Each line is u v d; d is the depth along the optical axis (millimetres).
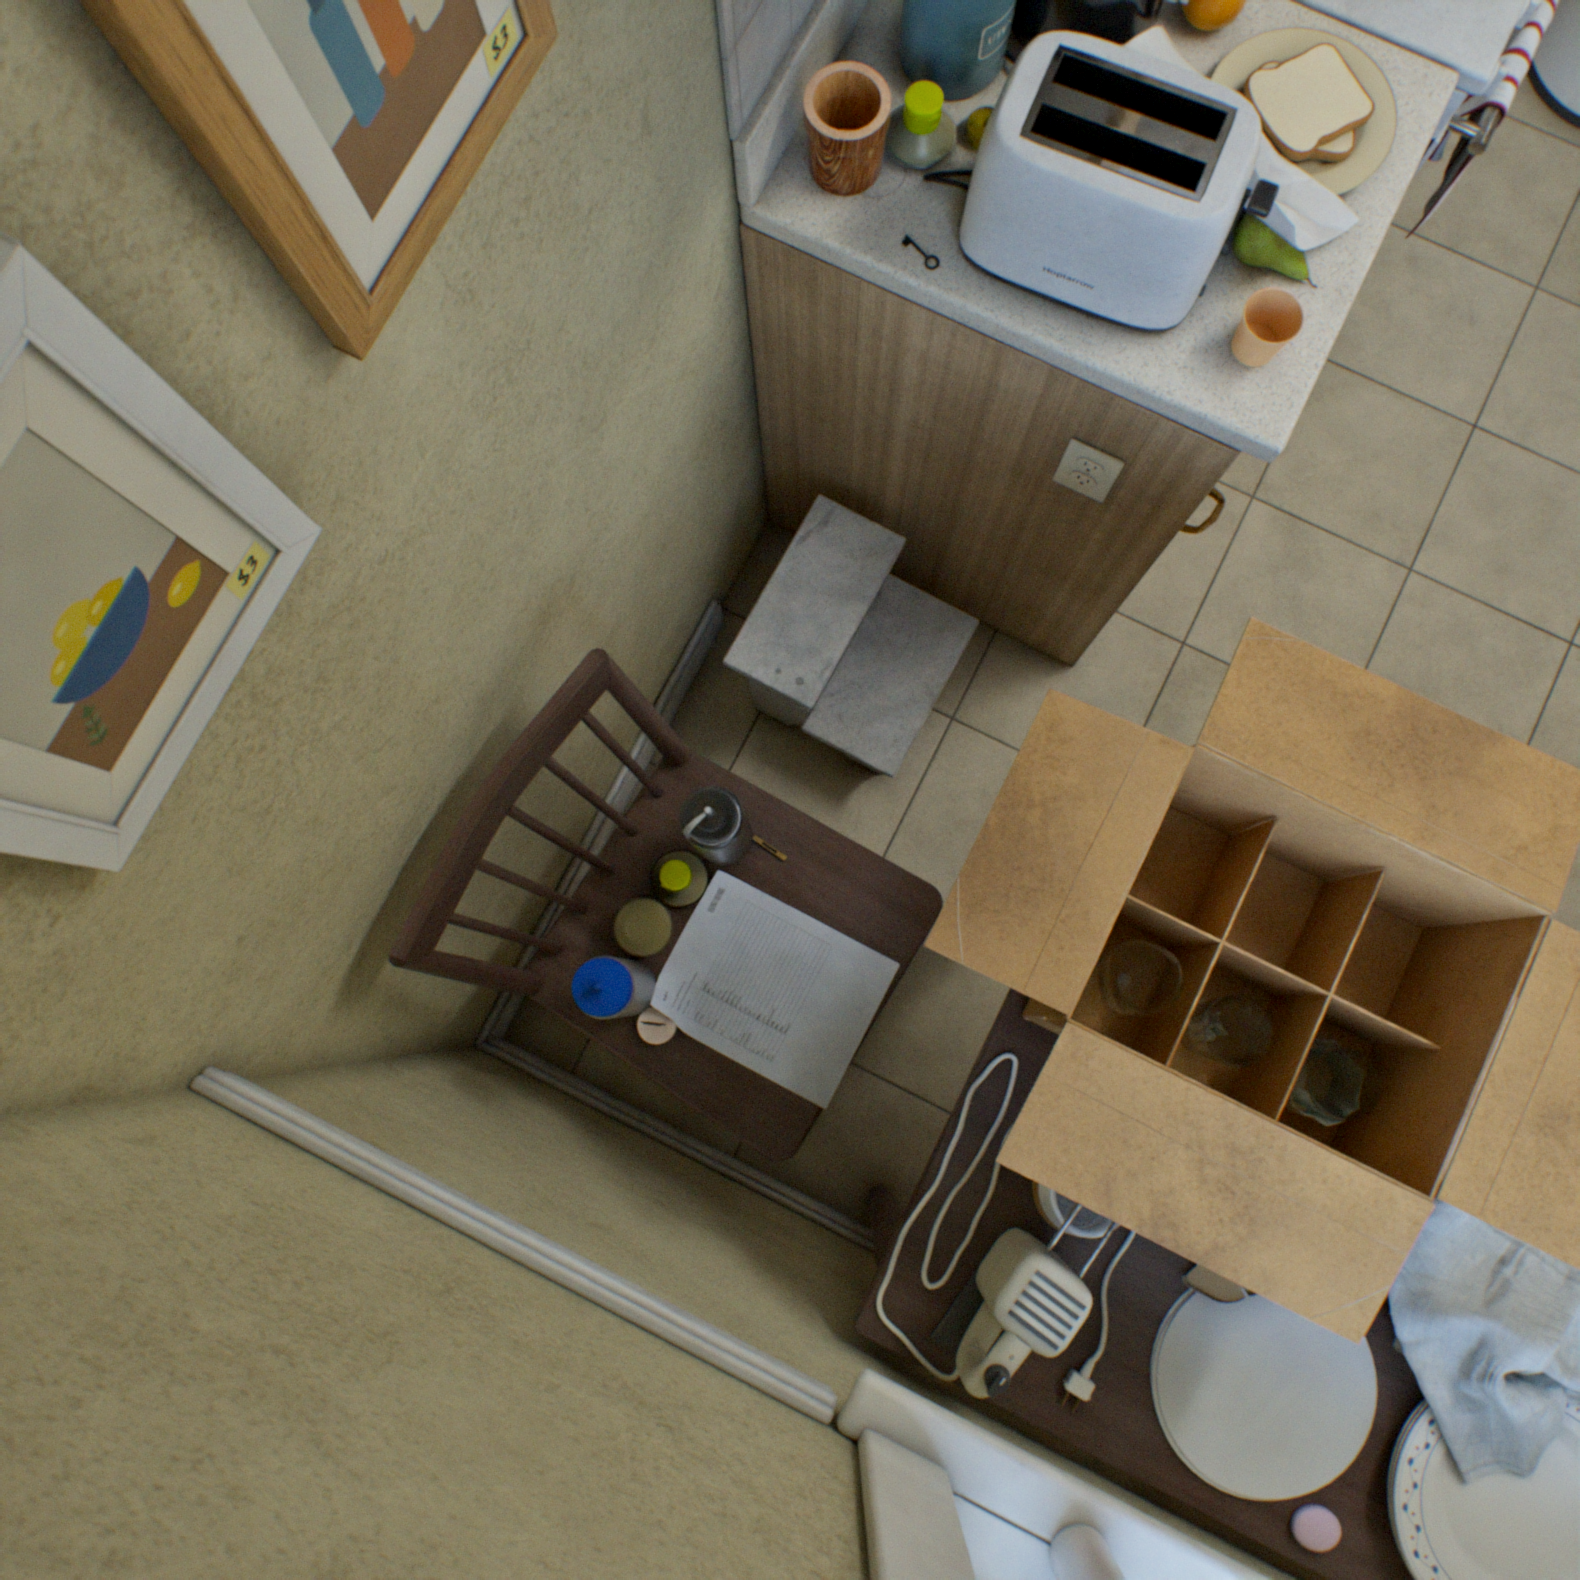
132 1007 936
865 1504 898
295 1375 694
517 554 1224
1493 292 2303
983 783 2161
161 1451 567
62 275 570
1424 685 2187
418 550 1025
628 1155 1744
